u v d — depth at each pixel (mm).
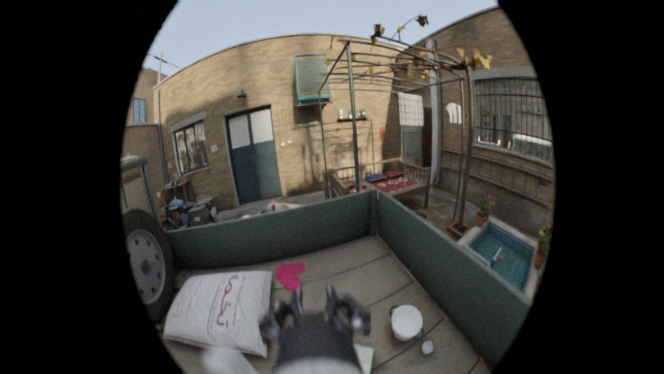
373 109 4387
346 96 4066
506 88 3066
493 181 1988
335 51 3656
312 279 797
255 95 3341
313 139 4084
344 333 101
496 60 1345
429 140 5347
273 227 883
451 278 448
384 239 1002
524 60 762
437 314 481
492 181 1997
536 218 1021
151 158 2108
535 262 505
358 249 995
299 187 4265
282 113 3677
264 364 367
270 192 4251
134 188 388
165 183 2743
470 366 222
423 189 2664
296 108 3757
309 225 952
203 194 3386
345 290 715
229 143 3538
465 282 378
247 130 3669
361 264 869
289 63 3402
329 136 4195
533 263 552
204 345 303
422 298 580
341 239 1048
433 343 378
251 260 883
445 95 2860
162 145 2540
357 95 4148
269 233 883
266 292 630
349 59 1150
